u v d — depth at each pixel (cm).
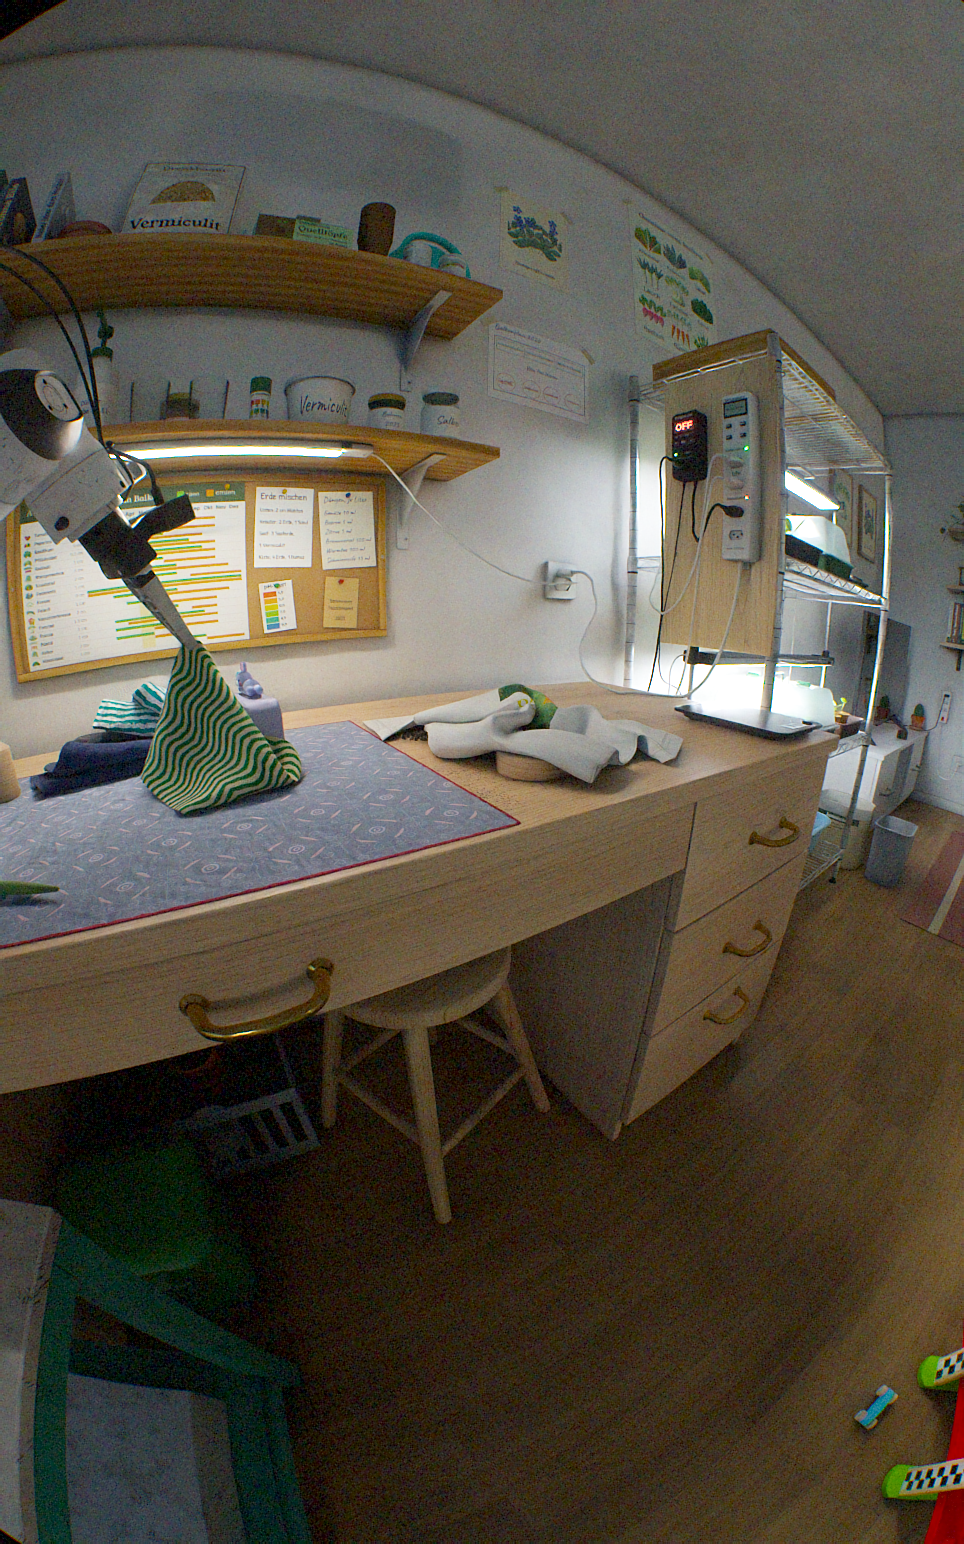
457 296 62.9
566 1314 48.1
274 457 65.3
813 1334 37.4
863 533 209.4
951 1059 82.9
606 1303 49.4
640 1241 59.5
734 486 83.1
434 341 77.6
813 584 130.5
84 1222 33.8
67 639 59.8
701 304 110.3
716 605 99.8
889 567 128.8
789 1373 32.4
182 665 45.1
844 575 113.2
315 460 70.0
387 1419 30.4
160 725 44.3
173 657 72.5
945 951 121.6
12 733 58.1
